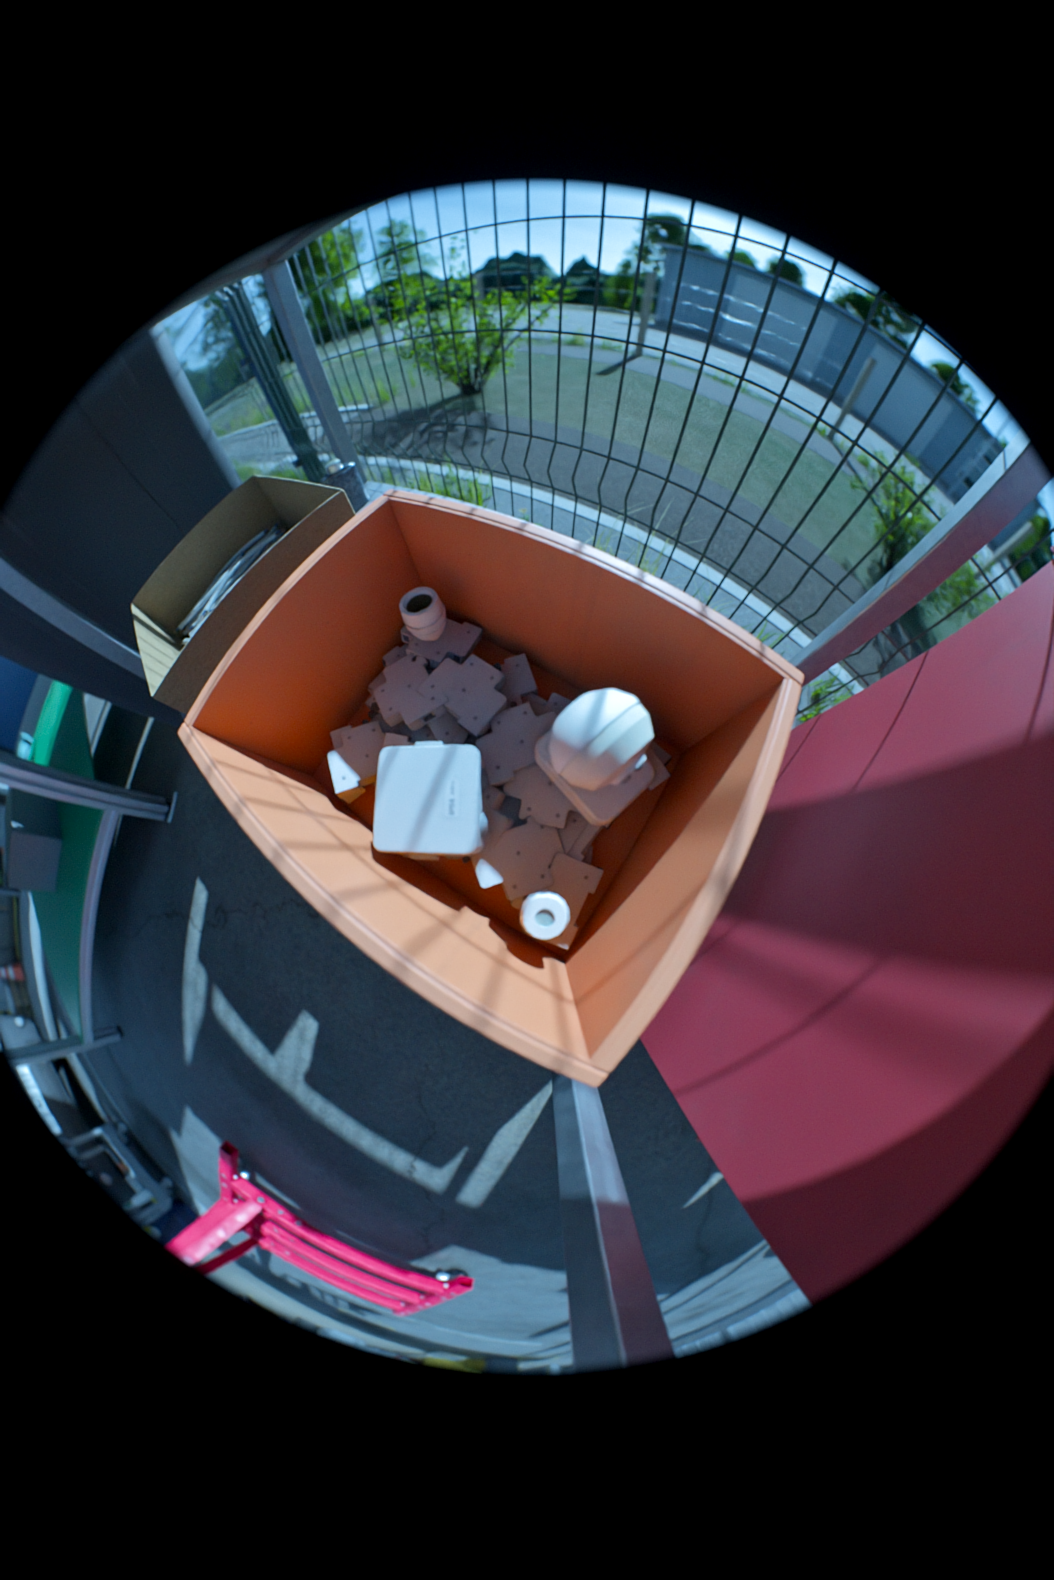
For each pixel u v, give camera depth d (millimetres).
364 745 327
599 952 238
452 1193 400
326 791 349
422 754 264
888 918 143
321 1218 304
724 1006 252
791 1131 94
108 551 176
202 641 217
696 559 777
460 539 247
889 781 203
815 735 372
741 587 758
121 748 660
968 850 96
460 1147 447
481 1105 480
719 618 193
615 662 297
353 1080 483
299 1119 436
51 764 405
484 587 299
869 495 176
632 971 170
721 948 323
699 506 846
